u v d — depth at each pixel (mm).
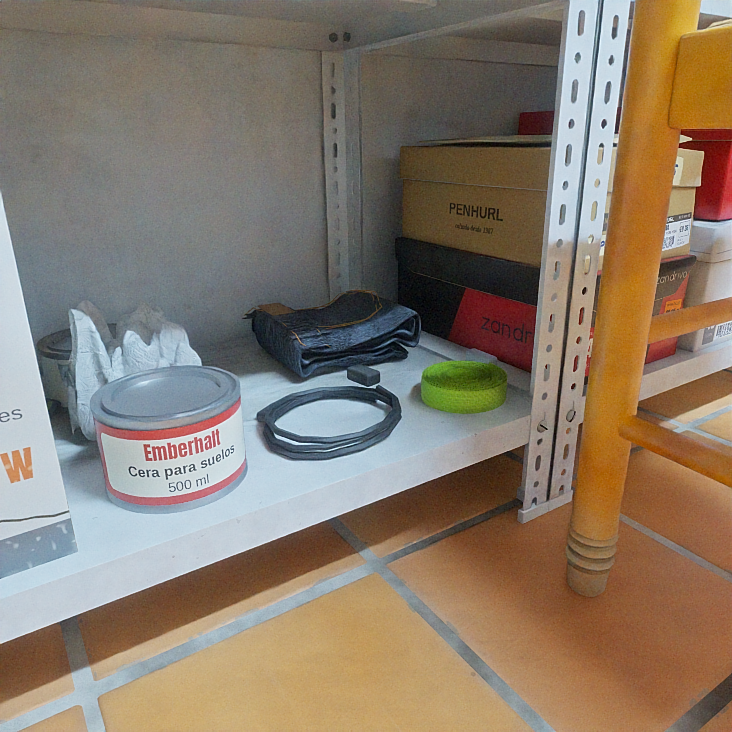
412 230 836
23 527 381
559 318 575
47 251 690
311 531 630
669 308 712
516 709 434
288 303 877
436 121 926
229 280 818
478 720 425
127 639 497
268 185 810
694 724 421
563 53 523
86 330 508
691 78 375
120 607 531
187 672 465
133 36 653
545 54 986
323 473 497
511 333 710
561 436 632
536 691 446
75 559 399
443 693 445
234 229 802
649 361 722
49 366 600
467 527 635
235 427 469
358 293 807
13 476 370
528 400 629
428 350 786
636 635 494
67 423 591
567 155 593
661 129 396
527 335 690
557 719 424
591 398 478
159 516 444
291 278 868
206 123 744
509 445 593
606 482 490
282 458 522
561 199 530
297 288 878
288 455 517
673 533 620
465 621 511
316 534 625
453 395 596
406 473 525
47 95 647
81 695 449
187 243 773
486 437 570
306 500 473
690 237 702
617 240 430
